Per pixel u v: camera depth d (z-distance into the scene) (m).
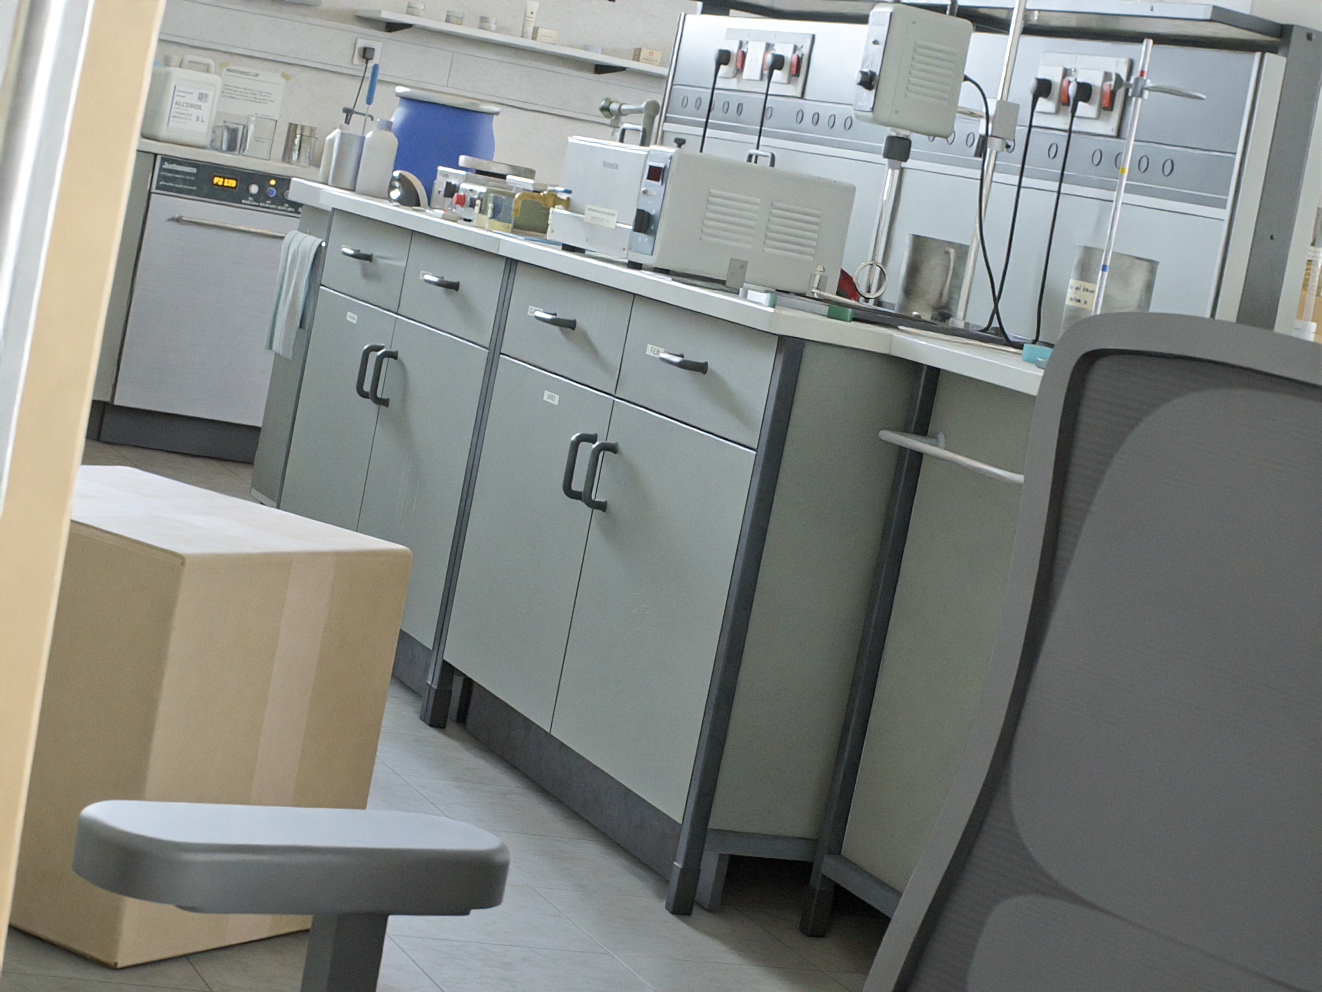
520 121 9.707
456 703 5.585
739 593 4.384
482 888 1.569
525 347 5.308
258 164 8.714
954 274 5.201
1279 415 1.615
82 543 3.577
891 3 4.630
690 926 4.384
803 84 6.105
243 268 8.771
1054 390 1.730
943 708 4.237
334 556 3.789
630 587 4.740
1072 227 5.067
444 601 5.512
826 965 4.305
